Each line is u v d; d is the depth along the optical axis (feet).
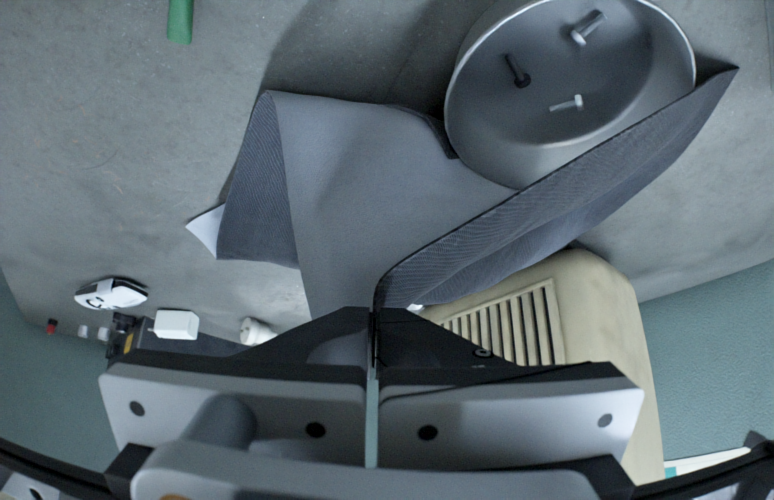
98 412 2.326
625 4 0.396
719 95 0.485
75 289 1.410
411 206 0.555
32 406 1.963
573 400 0.167
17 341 2.020
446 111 0.484
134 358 0.177
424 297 0.740
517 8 0.349
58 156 0.660
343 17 0.456
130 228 0.943
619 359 0.739
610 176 0.450
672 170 0.693
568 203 0.455
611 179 0.462
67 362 2.272
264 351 0.274
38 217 0.877
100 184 0.761
